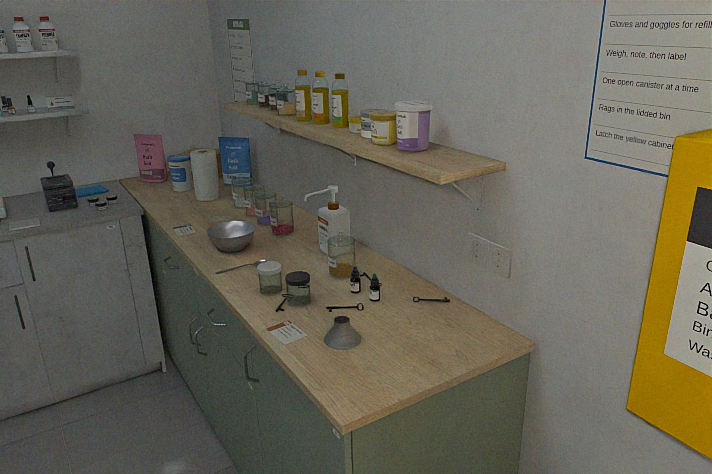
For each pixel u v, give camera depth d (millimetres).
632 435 1337
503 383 1524
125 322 2773
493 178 1547
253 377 1770
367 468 1337
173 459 2399
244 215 2534
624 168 1209
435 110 1692
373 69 1919
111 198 2715
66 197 2639
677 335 959
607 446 1408
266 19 2539
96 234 2579
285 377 1515
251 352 1731
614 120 1203
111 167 3116
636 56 1134
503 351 1488
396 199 1965
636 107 1156
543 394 1559
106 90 2989
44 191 2616
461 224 1701
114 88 3007
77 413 2691
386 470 1375
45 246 2481
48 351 2620
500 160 1511
